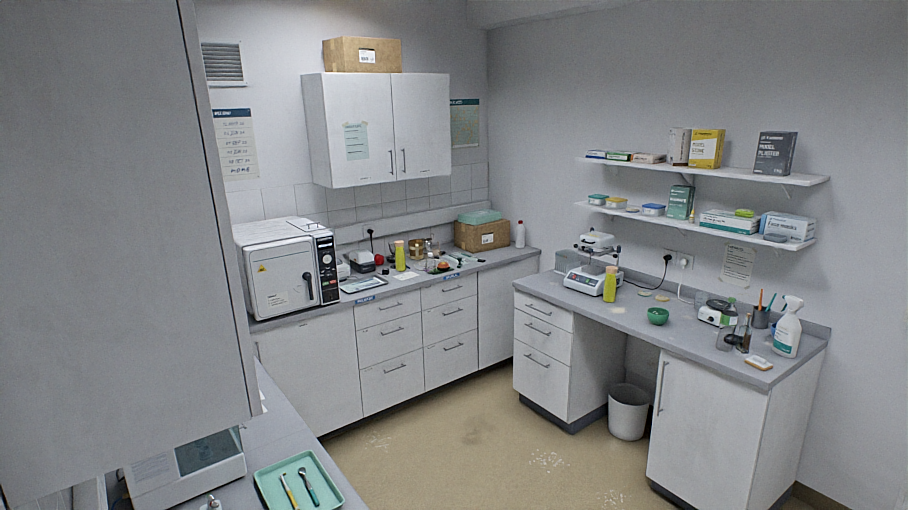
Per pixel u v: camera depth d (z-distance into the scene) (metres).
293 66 2.959
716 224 2.450
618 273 2.944
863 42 2.020
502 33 3.599
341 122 2.875
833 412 2.381
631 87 2.872
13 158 0.586
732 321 2.186
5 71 0.565
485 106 3.864
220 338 0.777
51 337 0.649
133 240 0.677
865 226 2.136
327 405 2.967
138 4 0.619
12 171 0.588
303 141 3.100
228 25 2.712
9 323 0.621
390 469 2.853
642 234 3.011
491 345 3.685
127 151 0.649
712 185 2.616
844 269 2.227
